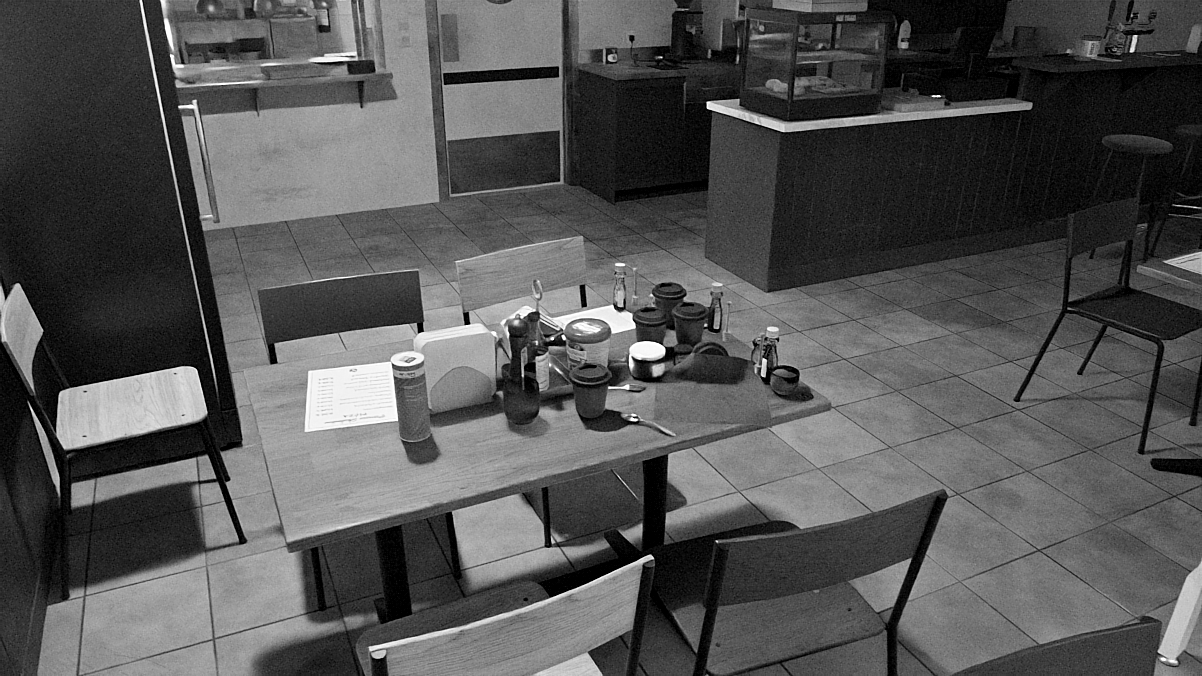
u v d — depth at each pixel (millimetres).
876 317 4325
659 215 5912
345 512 1590
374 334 4129
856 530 1503
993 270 4950
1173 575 2551
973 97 4837
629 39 6290
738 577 1488
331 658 2262
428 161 6063
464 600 1806
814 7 4088
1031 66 4760
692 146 6222
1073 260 5114
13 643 2061
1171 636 2186
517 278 2818
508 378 2035
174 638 2321
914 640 2322
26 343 2410
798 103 4197
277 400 1976
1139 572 2566
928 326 4225
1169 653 2201
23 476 2464
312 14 11310
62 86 2526
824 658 2266
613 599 1390
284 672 2216
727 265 4915
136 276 2819
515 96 6201
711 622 1523
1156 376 3062
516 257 2801
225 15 10857
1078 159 5273
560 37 6171
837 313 4370
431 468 1724
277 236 5495
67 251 2702
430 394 1903
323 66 5730
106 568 2579
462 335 1888
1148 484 2988
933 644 2308
